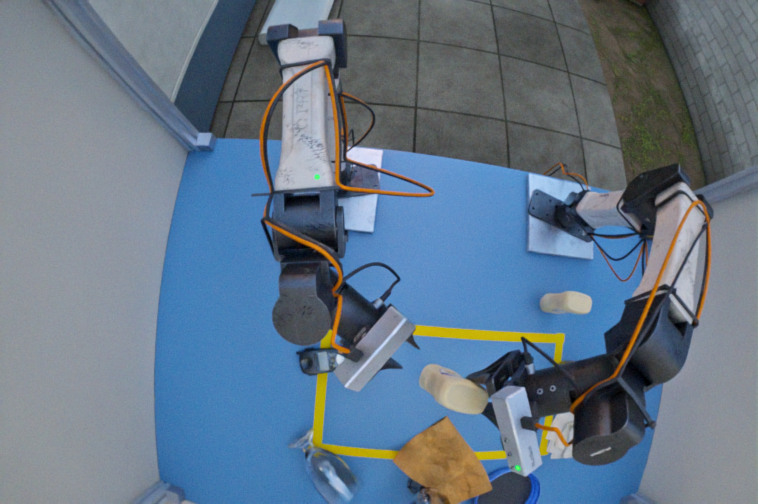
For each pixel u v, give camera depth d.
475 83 1.709
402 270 0.750
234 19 1.533
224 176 0.756
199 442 0.654
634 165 1.714
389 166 0.785
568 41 1.841
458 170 0.795
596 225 0.600
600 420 0.237
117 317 0.536
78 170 0.390
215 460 0.650
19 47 0.186
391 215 0.767
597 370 0.292
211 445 0.655
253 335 0.706
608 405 0.247
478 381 0.400
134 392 0.579
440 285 0.751
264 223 0.353
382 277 0.745
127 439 0.524
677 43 1.814
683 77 1.853
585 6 1.949
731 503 0.335
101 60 0.360
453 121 1.659
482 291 0.755
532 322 0.751
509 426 0.270
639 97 1.828
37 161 0.292
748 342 0.465
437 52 1.728
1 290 0.239
